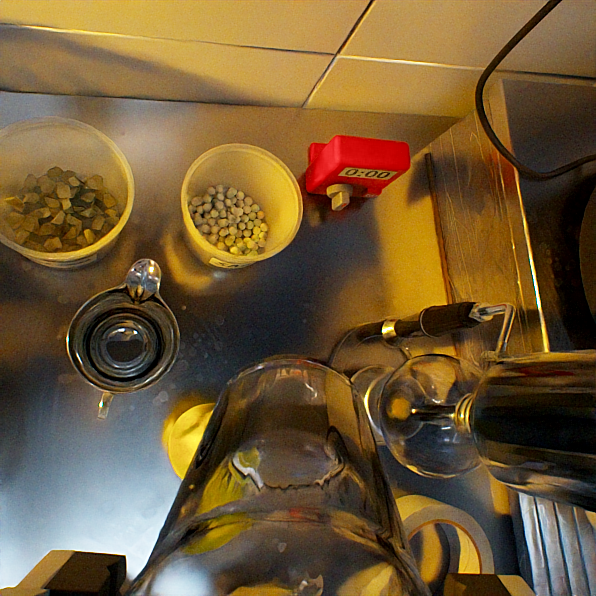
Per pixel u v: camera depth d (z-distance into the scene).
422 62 0.507
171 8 0.393
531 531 0.546
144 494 0.444
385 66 0.503
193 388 0.471
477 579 0.107
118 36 0.419
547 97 0.493
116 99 0.495
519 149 0.472
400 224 0.566
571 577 0.551
